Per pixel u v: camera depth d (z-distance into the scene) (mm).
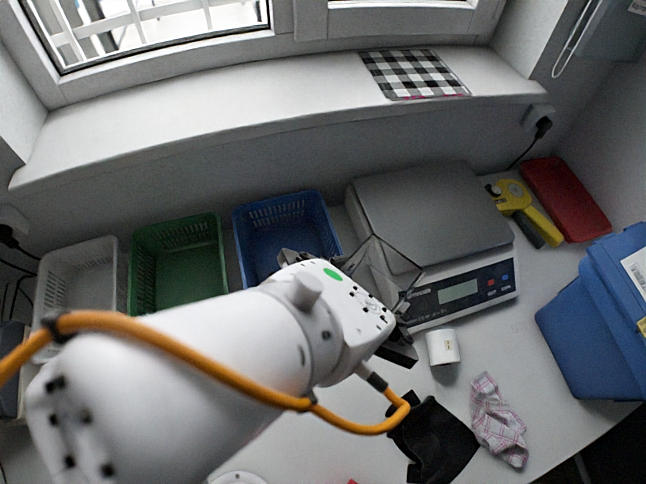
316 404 162
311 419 509
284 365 141
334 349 186
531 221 710
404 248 566
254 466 466
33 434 118
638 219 641
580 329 478
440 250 566
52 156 433
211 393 103
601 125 683
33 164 424
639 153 600
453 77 558
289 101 500
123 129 463
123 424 78
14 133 398
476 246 573
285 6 489
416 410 489
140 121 472
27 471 415
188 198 629
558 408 514
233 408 109
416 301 564
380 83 532
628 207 663
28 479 408
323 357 173
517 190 743
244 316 142
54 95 475
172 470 83
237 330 131
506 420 489
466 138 713
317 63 566
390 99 512
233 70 550
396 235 580
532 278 657
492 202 630
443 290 572
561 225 710
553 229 689
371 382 209
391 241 573
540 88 574
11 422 417
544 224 696
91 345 91
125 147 441
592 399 481
